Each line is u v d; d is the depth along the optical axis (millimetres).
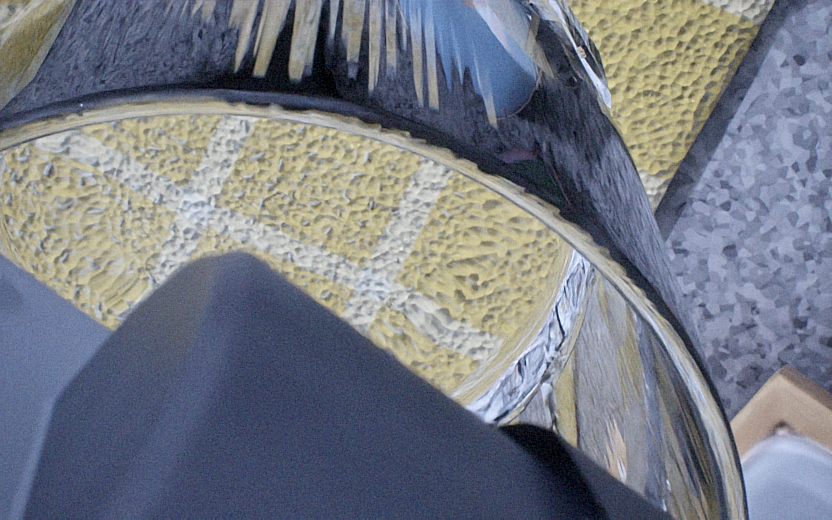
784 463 361
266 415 62
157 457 59
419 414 67
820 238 395
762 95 385
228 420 61
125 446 62
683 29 376
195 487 59
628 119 384
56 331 89
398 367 70
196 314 66
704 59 377
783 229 395
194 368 62
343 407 64
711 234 398
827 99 383
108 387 72
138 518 58
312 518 61
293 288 69
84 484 64
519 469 69
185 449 59
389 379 68
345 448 63
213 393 61
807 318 402
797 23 378
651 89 381
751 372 408
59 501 66
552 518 68
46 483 70
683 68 378
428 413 68
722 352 408
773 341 405
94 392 74
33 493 71
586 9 377
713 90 380
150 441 60
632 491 73
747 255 398
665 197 396
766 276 400
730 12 374
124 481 59
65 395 80
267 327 64
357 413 64
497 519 65
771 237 396
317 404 63
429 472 65
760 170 391
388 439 64
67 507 64
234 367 62
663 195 396
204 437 60
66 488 66
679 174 394
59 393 83
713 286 402
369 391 66
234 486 60
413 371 71
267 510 60
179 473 59
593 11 376
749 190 393
